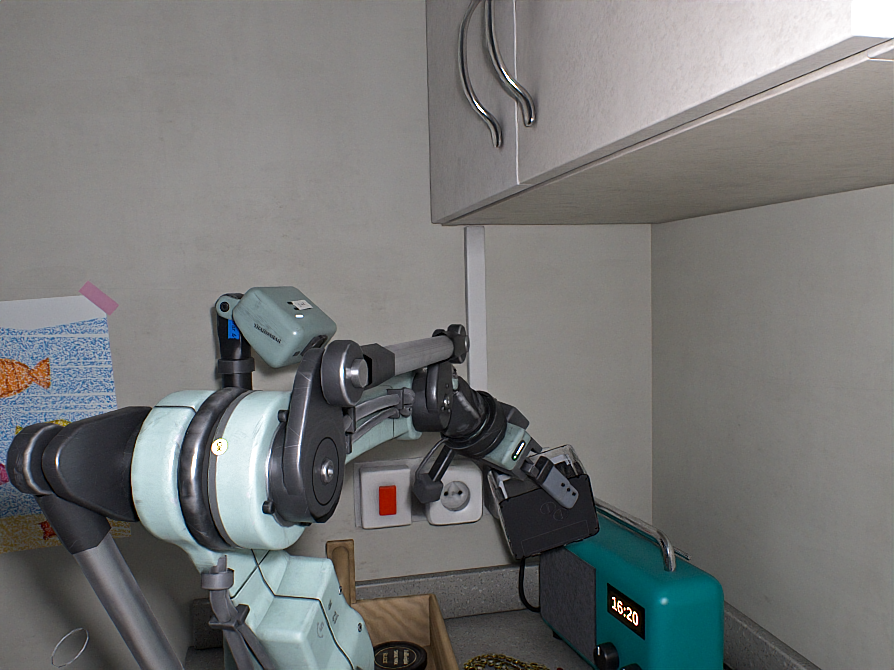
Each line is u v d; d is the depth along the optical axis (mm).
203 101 883
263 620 320
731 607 854
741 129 372
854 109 332
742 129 372
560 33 478
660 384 1015
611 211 803
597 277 1011
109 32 854
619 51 396
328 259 928
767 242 777
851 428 669
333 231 927
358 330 943
